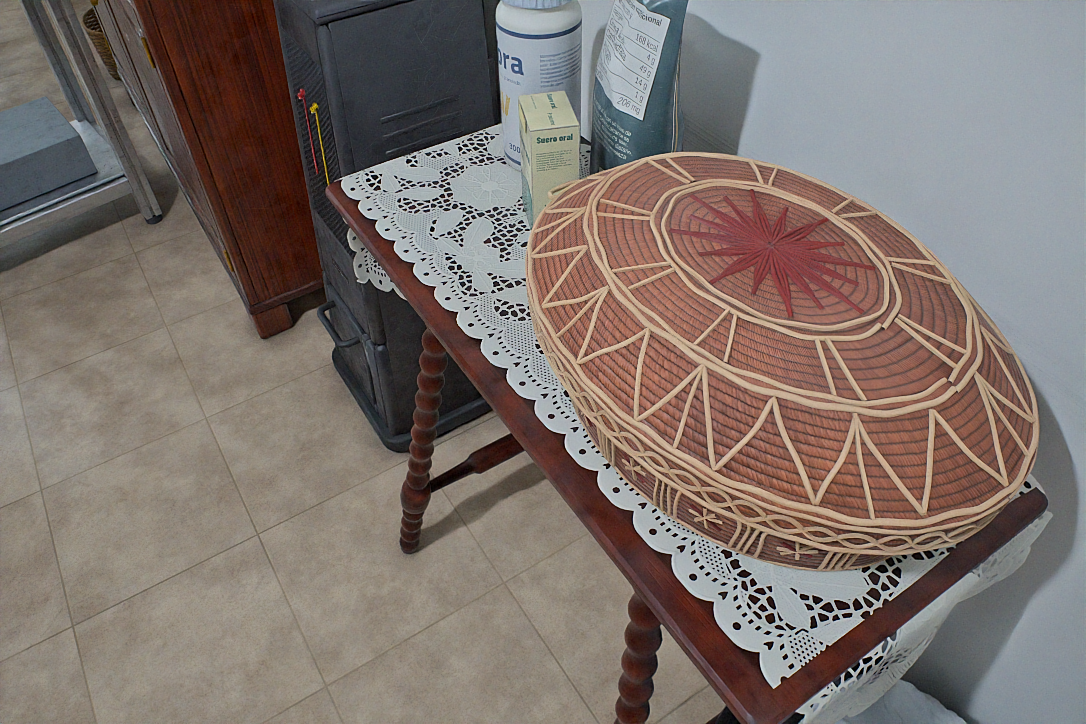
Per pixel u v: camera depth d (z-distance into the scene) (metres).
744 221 0.538
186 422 1.490
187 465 1.419
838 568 0.522
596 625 1.198
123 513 1.350
